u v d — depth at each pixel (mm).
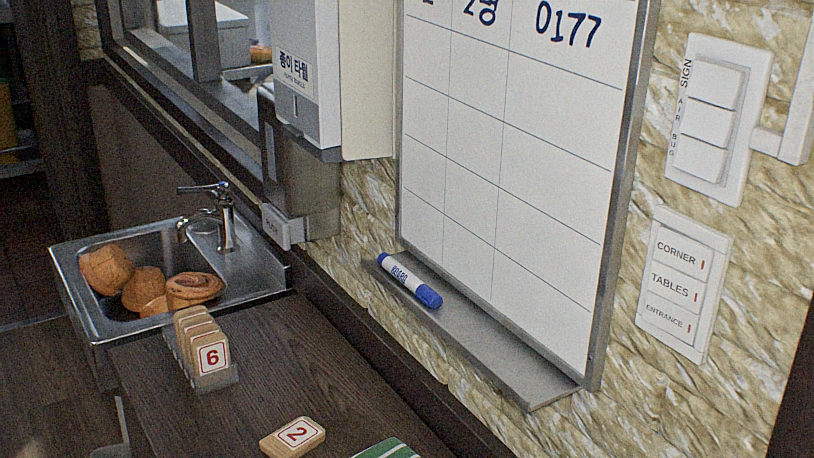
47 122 2691
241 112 1697
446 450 1034
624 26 638
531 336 847
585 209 729
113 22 2411
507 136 804
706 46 581
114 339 1298
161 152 2190
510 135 800
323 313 1347
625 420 771
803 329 551
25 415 2365
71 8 2451
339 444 1041
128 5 2376
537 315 831
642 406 743
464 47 832
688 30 601
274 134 1141
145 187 2489
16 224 3497
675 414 708
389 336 1178
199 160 1799
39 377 2529
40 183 3903
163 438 1046
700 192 617
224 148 1615
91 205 2746
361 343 1235
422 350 1107
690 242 631
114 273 1515
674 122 622
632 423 764
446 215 942
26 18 2527
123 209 2822
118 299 1632
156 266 1675
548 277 800
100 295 1624
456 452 1045
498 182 836
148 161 2362
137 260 1648
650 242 672
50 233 3425
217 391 1135
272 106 1122
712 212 621
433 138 927
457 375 1045
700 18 589
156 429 1062
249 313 1319
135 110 2260
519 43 755
